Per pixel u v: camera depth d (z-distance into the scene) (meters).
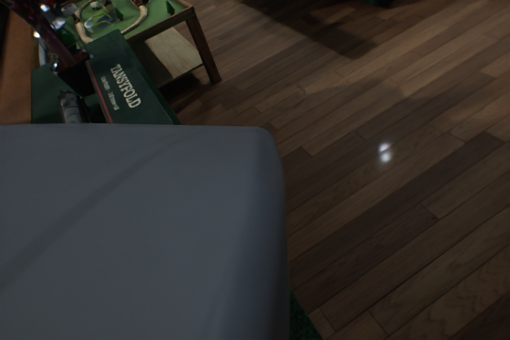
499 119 1.219
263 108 1.639
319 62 1.773
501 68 1.386
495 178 1.072
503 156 1.116
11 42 1.653
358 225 1.091
